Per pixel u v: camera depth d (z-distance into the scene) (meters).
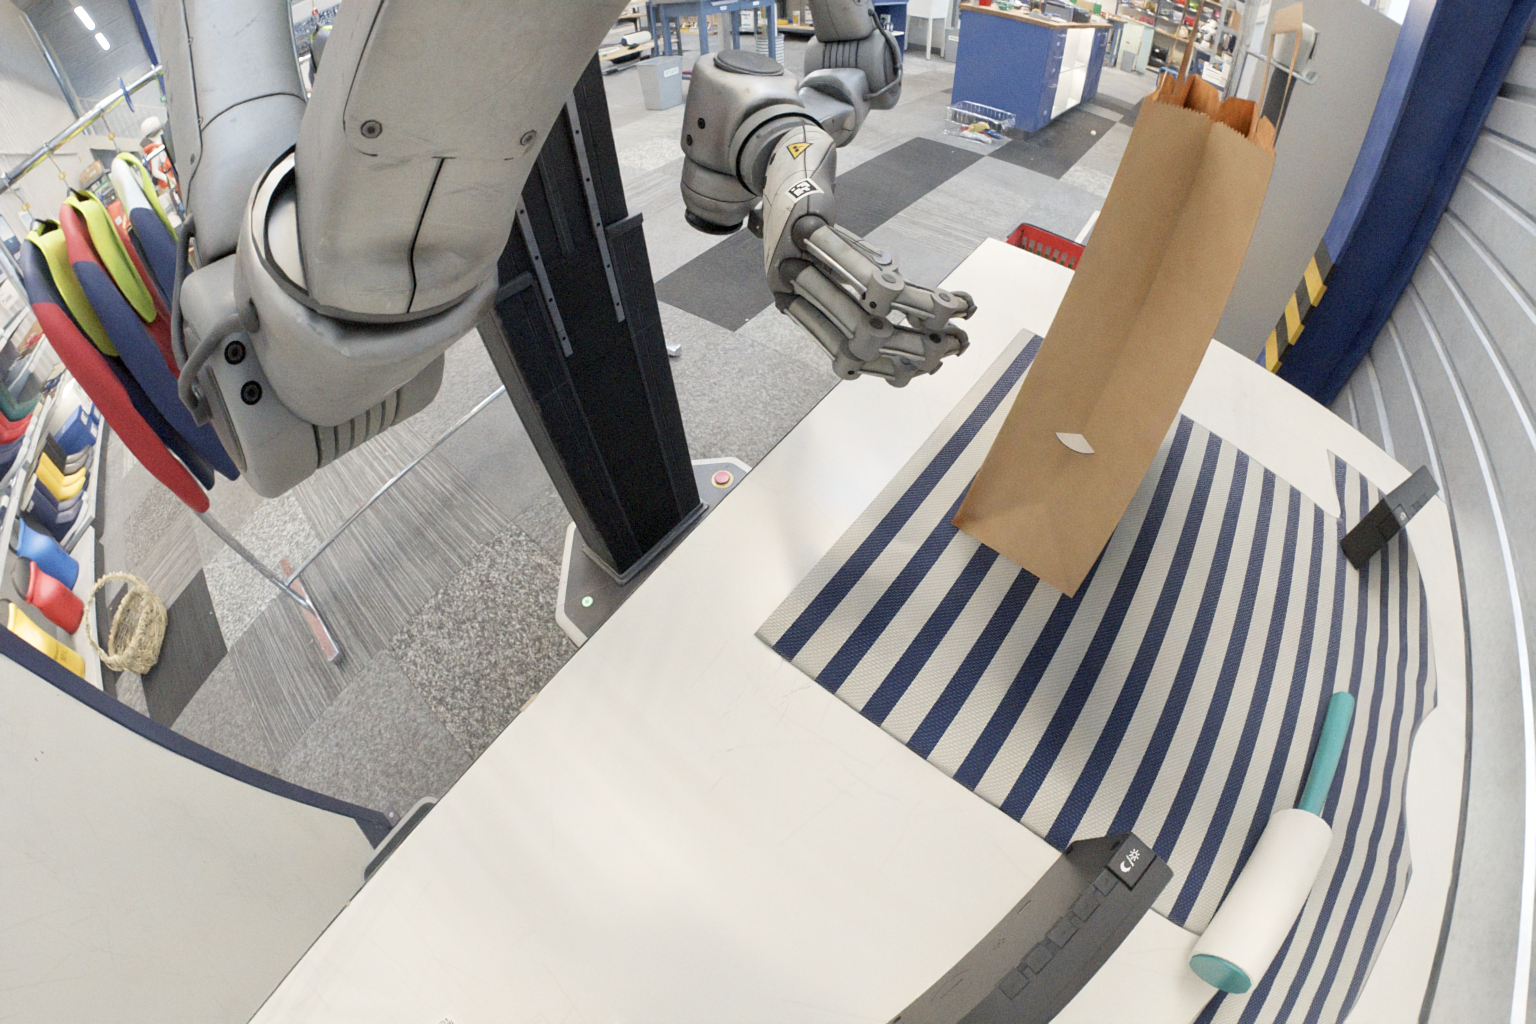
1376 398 0.631
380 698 1.173
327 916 0.529
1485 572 0.272
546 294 0.613
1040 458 0.303
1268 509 0.374
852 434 0.427
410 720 1.145
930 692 0.308
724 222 0.414
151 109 4.659
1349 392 0.745
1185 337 0.196
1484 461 0.310
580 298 0.660
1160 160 0.162
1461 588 0.311
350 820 0.848
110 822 0.252
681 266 2.239
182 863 0.330
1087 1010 0.195
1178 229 0.188
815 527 0.379
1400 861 0.187
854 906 0.243
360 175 0.079
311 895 0.538
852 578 0.352
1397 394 0.556
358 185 0.081
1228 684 0.294
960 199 2.643
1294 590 0.329
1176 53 6.540
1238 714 0.281
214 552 1.429
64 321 0.366
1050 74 2.971
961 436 0.421
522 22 0.068
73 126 0.279
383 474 1.610
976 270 0.572
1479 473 0.315
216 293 0.121
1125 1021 0.186
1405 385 0.533
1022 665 0.314
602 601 1.057
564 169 0.542
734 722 0.303
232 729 1.070
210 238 0.126
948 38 4.944
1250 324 1.041
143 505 1.581
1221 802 0.251
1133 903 0.174
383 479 1.597
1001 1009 0.158
